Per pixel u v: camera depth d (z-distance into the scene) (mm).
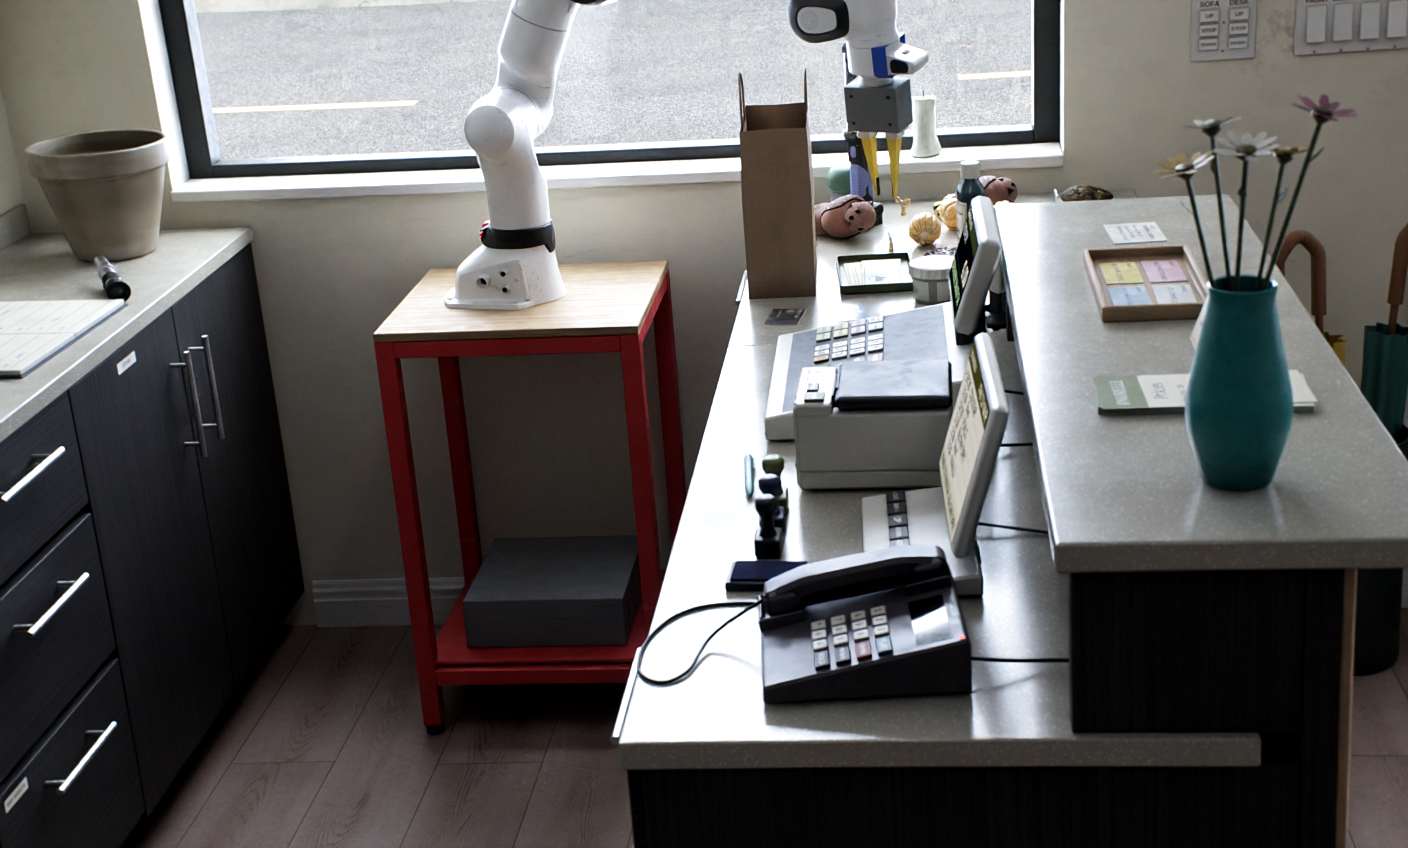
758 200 3130
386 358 3456
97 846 3134
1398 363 3588
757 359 2884
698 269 3864
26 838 2900
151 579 3361
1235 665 1749
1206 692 1761
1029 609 2035
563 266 3794
